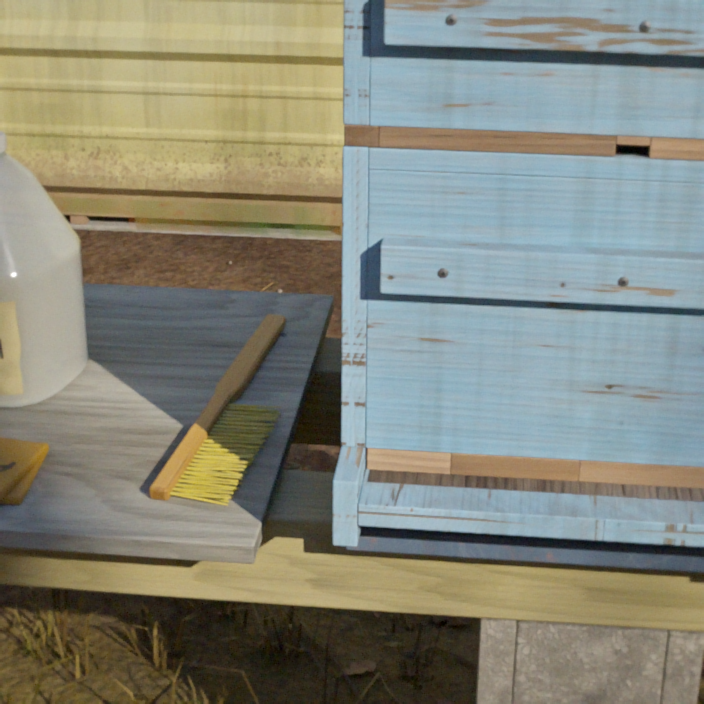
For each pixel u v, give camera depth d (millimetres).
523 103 1054
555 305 1113
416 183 1086
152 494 1271
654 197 1071
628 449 1155
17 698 1823
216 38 3121
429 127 1069
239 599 1322
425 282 1097
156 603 2013
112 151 3276
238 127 3223
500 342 1130
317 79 3161
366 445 1179
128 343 1571
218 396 1430
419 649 1857
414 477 1176
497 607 1296
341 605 1313
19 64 3218
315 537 1287
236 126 3222
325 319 1633
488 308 1120
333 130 3203
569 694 1324
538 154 1069
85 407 1434
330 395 1566
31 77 3227
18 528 1231
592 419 1148
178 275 3102
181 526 1236
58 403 1441
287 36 3111
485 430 1162
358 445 1180
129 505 1266
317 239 3312
